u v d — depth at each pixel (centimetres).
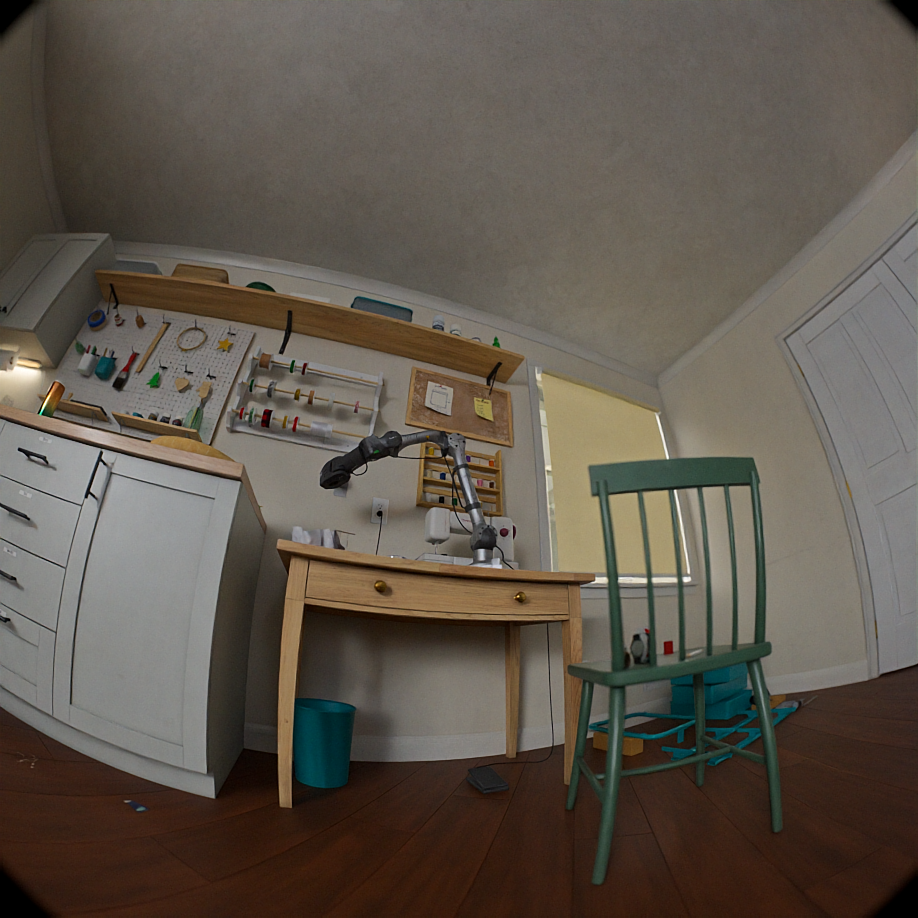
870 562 107.9
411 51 97.2
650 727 142.7
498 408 209.2
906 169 63.5
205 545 78.1
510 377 226.0
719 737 99.3
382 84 110.8
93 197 121.7
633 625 181.2
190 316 164.1
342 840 51.5
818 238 141.3
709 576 63.1
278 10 68.3
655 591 195.2
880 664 83.5
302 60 94.2
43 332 101.6
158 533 74.5
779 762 60.1
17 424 61.7
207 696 62.7
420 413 189.0
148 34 52.7
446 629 148.4
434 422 189.7
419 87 113.3
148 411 134.2
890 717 44.2
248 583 111.3
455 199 167.0
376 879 38.3
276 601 128.7
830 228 131.3
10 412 59.5
